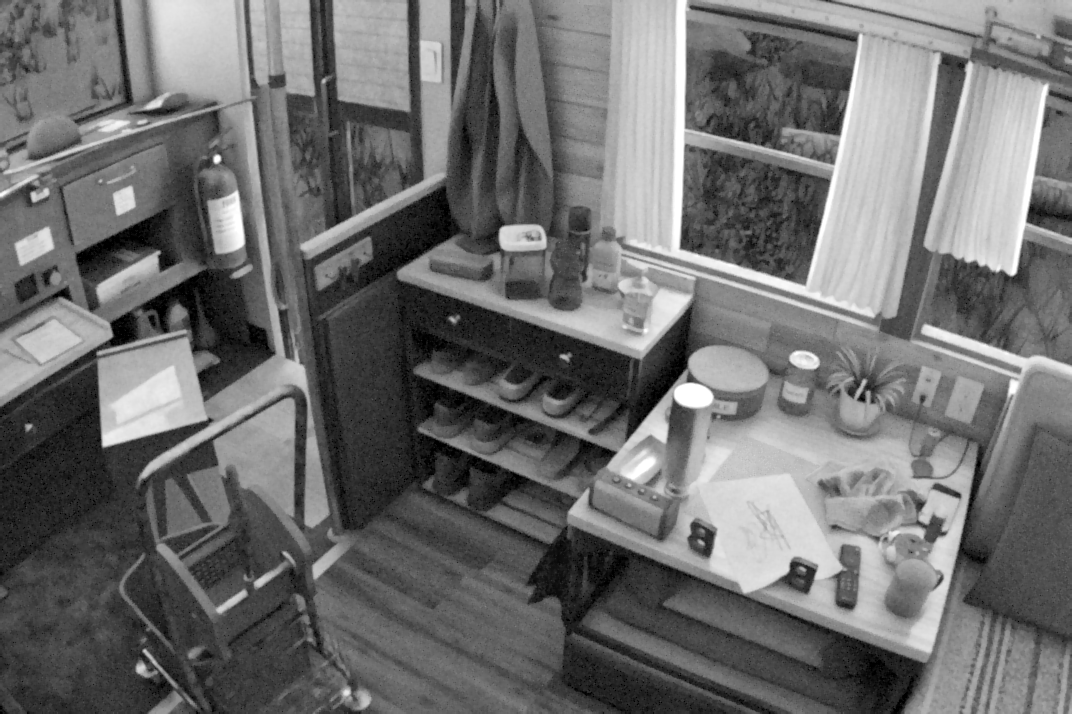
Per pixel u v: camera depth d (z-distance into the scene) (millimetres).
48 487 2211
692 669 1746
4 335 2180
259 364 3072
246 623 1454
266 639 1605
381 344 2189
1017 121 1381
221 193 2620
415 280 2076
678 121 1795
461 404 2335
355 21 2196
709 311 2045
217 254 2733
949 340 1756
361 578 2216
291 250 1829
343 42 2255
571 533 1678
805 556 1503
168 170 2560
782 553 1512
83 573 2143
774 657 1701
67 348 2119
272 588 1487
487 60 1934
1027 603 1451
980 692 1363
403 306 2163
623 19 1717
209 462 1928
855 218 1693
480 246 2187
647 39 1712
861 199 1665
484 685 1936
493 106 1997
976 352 1721
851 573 1446
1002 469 1561
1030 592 1444
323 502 2463
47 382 2075
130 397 1948
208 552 1576
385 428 2326
